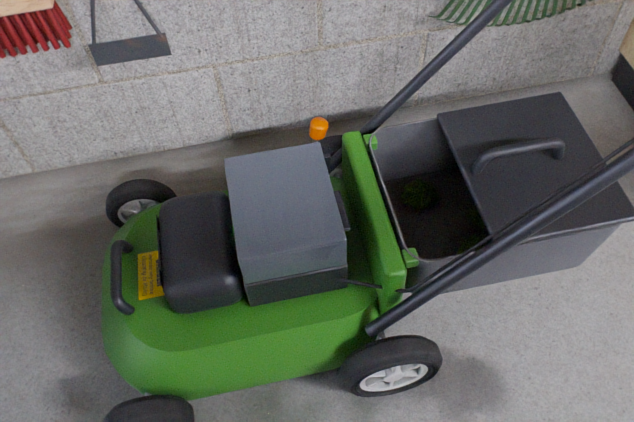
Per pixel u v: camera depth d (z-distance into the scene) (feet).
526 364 3.444
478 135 3.249
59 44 3.249
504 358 3.469
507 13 3.805
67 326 3.681
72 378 3.486
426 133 3.463
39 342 3.625
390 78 4.353
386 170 3.638
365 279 3.209
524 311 3.636
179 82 3.986
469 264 2.677
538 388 3.361
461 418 3.279
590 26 4.345
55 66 3.688
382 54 4.151
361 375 2.990
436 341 3.541
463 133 3.261
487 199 2.997
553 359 3.456
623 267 3.789
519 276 3.270
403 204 3.620
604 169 2.296
